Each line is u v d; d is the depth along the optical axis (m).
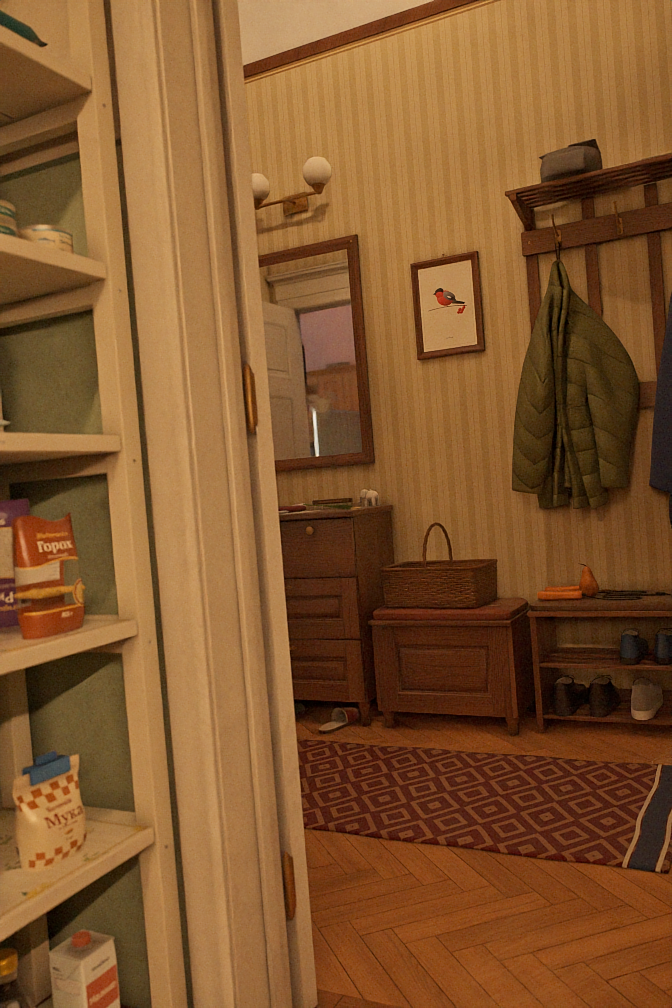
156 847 1.319
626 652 2.937
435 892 1.954
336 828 2.344
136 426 1.330
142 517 1.330
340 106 3.620
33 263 1.183
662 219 3.058
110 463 1.315
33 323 1.461
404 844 2.224
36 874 1.179
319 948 1.757
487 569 3.168
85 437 1.234
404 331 3.551
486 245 3.379
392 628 3.235
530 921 1.797
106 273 1.295
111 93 1.361
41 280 1.275
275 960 1.426
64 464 1.365
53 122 1.334
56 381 1.445
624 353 3.083
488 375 3.405
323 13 3.629
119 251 1.318
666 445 2.984
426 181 3.472
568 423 3.091
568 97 3.209
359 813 2.440
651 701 2.929
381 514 3.521
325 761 2.930
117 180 1.323
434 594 3.154
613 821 2.251
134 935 1.439
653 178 3.056
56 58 1.224
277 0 3.722
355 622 3.279
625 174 2.970
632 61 3.104
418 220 3.497
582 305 3.115
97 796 1.458
